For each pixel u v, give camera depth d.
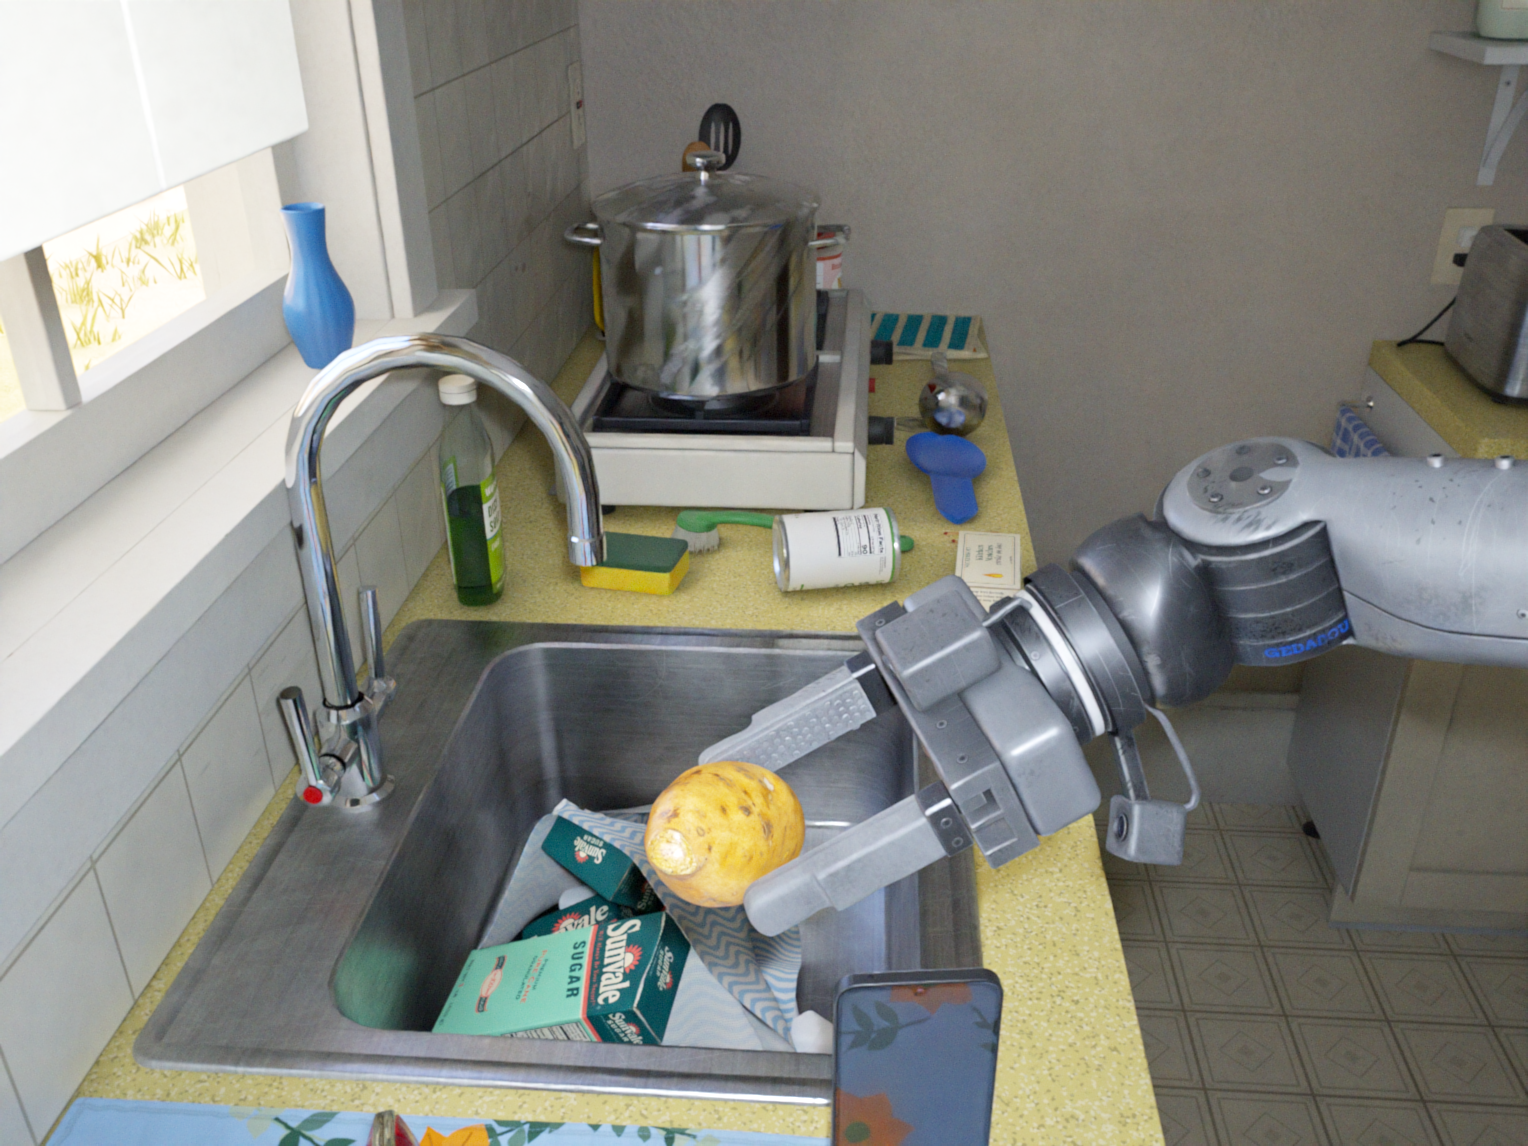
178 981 0.840
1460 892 2.062
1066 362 2.146
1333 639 0.494
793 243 1.377
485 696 1.167
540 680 1.228
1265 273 2.057
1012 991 0.831
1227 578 0.481
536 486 1.540
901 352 1.937
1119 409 2.175
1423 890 2.066
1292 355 2.113
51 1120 0.744
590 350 1.990
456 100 1.406
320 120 1.177
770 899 0.475
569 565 1.359
